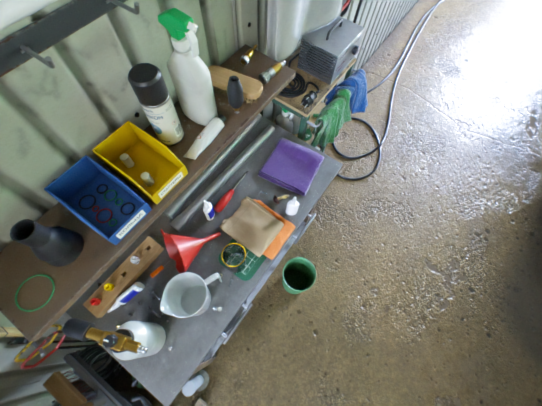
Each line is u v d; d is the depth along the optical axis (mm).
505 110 2450
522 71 2672
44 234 526
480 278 1821
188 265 866
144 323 731
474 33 2878
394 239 1903
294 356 1583
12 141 511
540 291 1804
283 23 849
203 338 843
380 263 1830
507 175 2167
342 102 1181
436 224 1965
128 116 695
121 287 865
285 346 1602
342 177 2069
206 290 901
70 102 558
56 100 535
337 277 1778
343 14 1330
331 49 1053
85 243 617
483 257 1882
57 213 642
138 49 619
